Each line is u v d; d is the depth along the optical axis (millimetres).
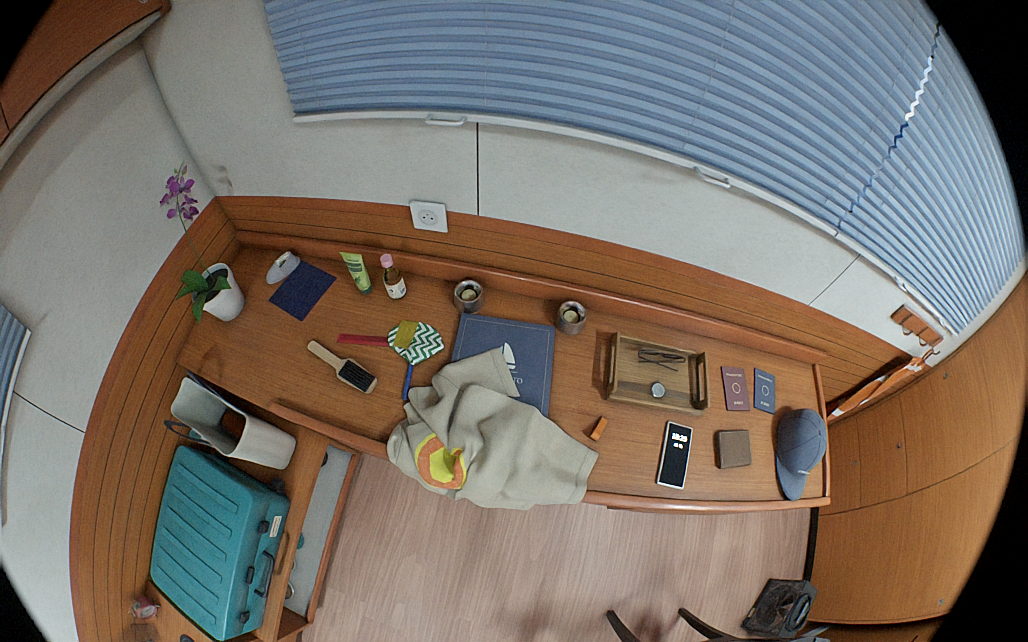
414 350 762
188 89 432
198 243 763
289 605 883
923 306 365
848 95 196
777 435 657
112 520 402
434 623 989
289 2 288
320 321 817
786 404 700
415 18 333
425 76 418
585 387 741
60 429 285
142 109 391
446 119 472
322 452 957
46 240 227
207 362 742
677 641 875
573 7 287
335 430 661
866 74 144
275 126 545
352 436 656
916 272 312
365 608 1000
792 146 323
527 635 965
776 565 984
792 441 586
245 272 905
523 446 631
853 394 824
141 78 335
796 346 718
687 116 373
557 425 697
